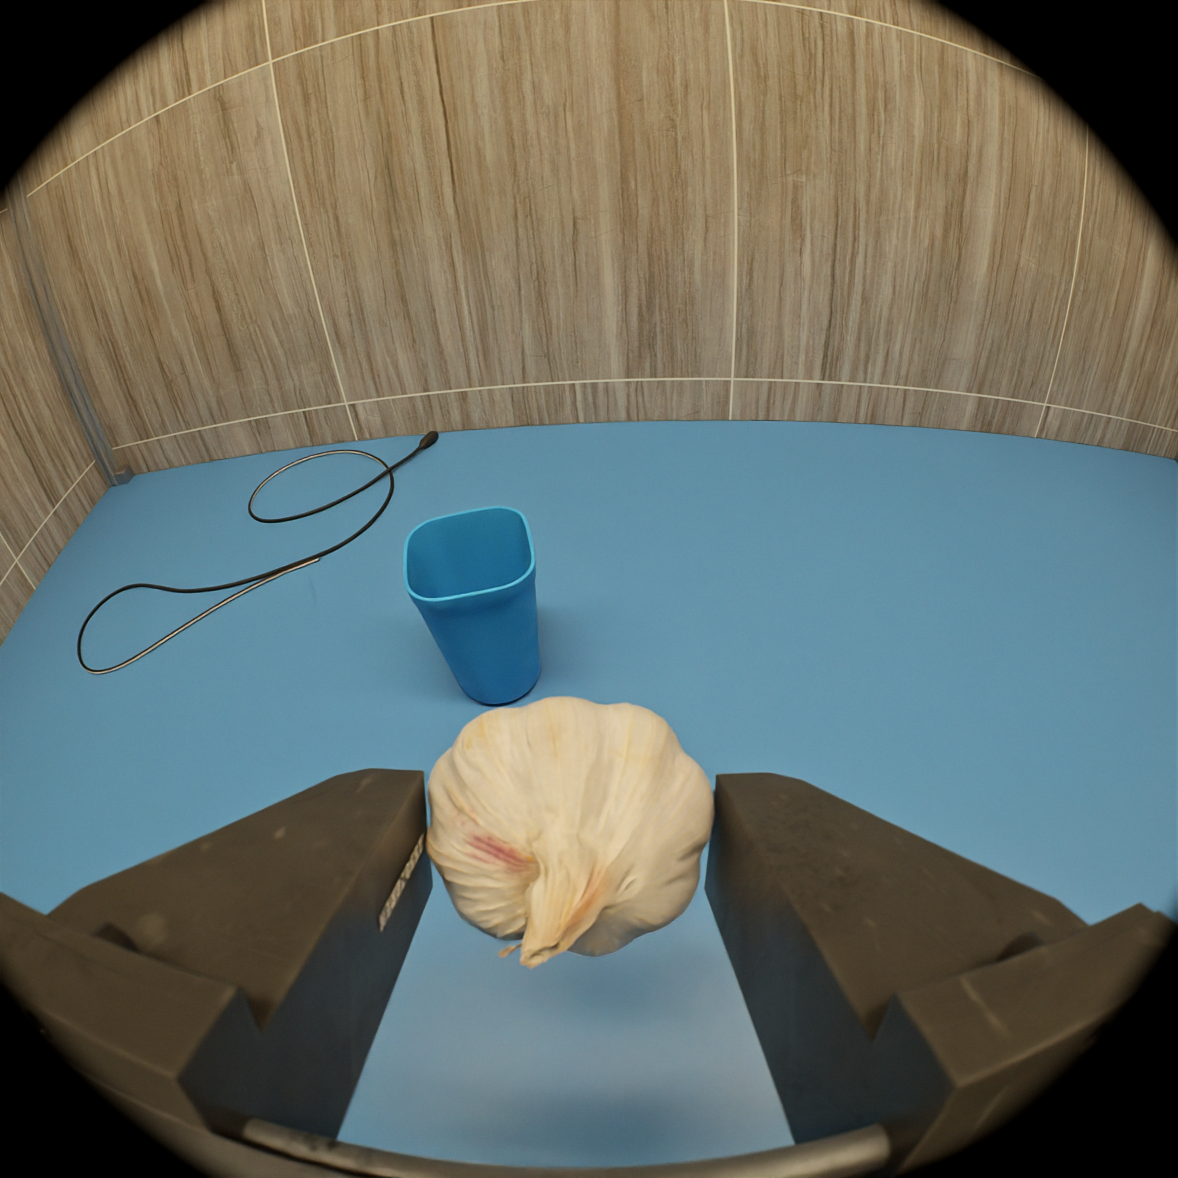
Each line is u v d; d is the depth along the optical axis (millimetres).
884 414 547
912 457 513
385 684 381
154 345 510
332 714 366
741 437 546
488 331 517
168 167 374
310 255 459
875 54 298
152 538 525
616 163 404
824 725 333
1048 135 300
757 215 426
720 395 551
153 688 388
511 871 88
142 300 471
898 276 445
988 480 484
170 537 521
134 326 491
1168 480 477
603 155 400
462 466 545
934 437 537
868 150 366
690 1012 230
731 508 475
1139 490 465
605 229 447
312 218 434
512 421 583
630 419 576
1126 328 415
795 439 540
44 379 478
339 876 69
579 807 89
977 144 334
